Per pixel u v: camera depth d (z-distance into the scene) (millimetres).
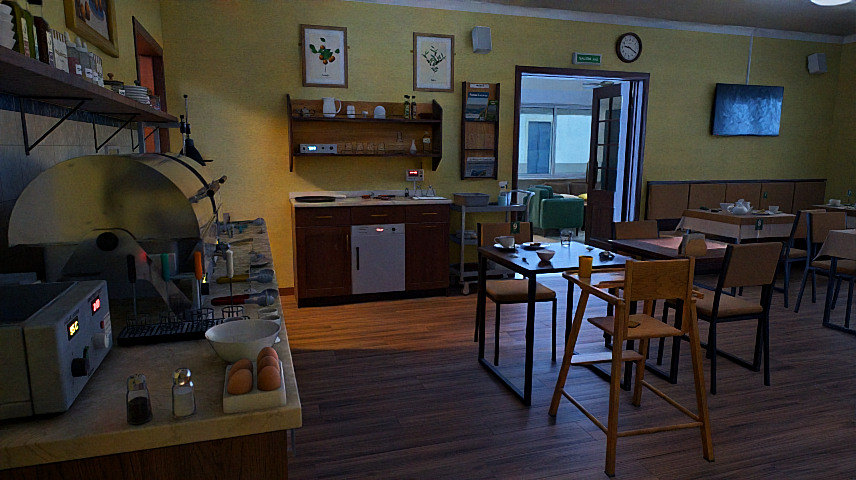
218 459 974
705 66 6097
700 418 2432
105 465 918
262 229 3200
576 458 2439
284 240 5022
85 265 1378
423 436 2618
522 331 4140
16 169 1568
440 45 5149
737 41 6171
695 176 6308
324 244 4662
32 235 1346
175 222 1439
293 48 4771
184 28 4492
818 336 4068
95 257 1381
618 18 5640
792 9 5338
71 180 1351
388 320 4385
